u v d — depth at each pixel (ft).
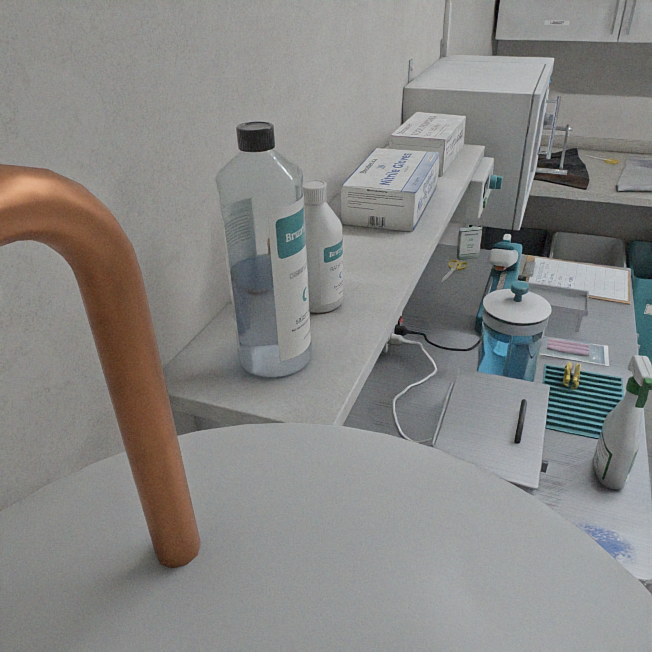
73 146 1.576
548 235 10.000
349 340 2.265
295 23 2.668
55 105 1.497
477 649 0.811
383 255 2.867
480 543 1.000
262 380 2.071
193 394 2.017
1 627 0.855
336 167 3.489
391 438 1.379
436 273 6.284
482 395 3.600
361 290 2.586
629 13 7.812
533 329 3.824
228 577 0.913
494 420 3.411
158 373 0.760
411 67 4.630
